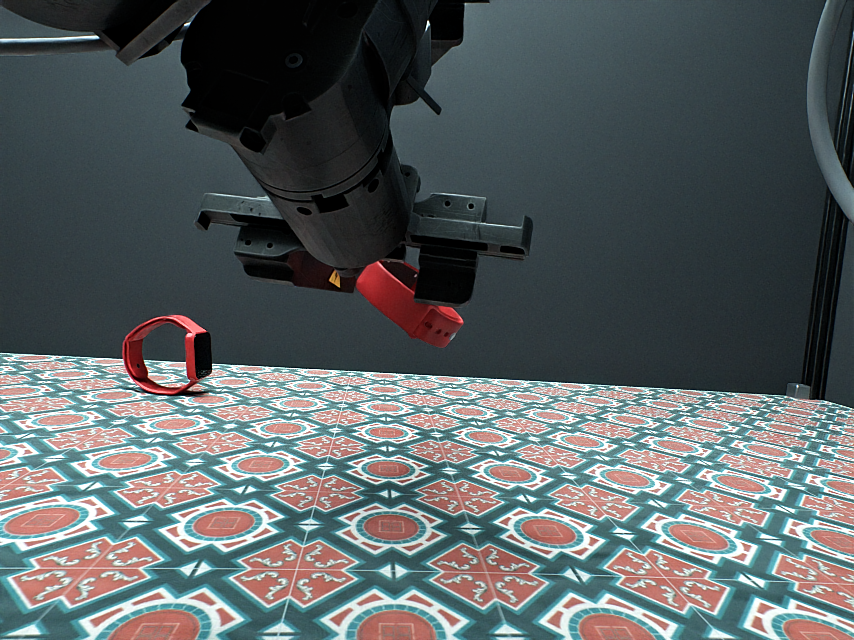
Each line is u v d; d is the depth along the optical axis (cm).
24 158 62.7
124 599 19.9
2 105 62.1
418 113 66.4
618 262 70.3
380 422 45.5
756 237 71.7
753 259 72.0
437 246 27.0
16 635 17.8
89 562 22.1
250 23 17.0
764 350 73.2
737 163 70.7
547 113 67.8
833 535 30.0
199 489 29.7
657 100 69.0
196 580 21.3
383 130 19.8
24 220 63.3
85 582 20.8
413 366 68.9
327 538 25.2
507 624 19.9
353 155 18.6
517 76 67.1
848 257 70.3
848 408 68.2
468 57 66.4
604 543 26.8
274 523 26.3
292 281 28.4
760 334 72.9
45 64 62.1
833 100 71.1
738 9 69.0
